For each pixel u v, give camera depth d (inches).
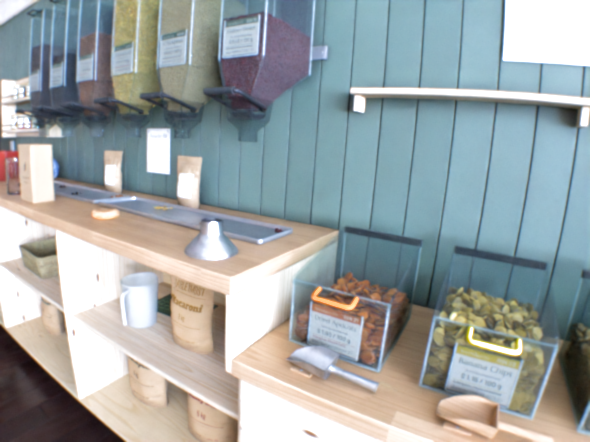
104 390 53.41
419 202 37.57
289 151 44.98
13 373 59.54
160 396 51.18
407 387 25.07
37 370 61.77
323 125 41.99
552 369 26.90
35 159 47.06
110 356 54.89
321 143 42.50
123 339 43.45
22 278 58.08
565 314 31.27
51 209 44.73
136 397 52.54
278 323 33.71
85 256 48.90
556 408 22.06
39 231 71.18
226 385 36.73
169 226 39.87
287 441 27.49
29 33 79.87
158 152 57.76
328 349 27.20
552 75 28.90
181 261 28.84
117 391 53.64
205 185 53.42
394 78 36.79
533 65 29.62
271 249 33.73
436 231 37.08
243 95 32.37
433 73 34.62
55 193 56.18
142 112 45.70
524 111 30.81
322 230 42.63
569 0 26.57
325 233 41.25
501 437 19.79
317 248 38.72
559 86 28.75
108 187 60.81
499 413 22.01
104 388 53.89
